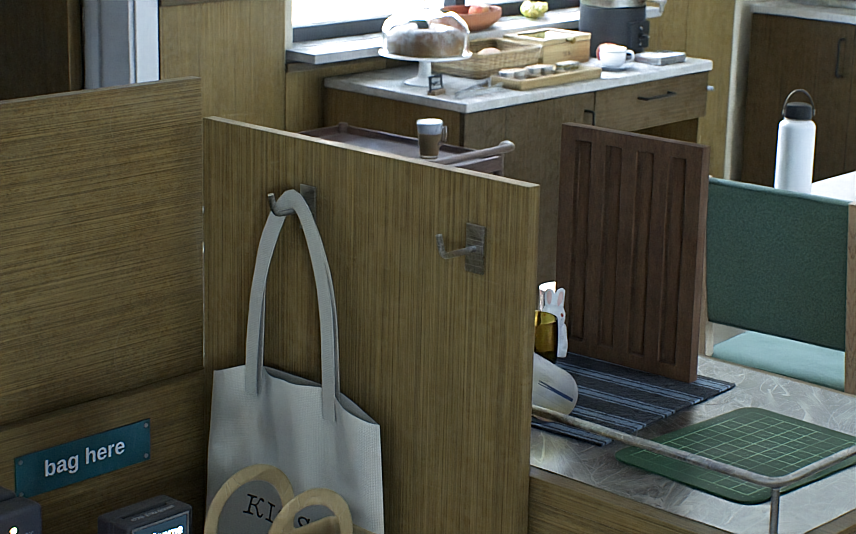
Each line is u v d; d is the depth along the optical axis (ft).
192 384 9.087
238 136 8.686
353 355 8.428
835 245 14.327
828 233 14.326
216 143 8.793
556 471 8.007
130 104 8.612
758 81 25.694
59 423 8.555
